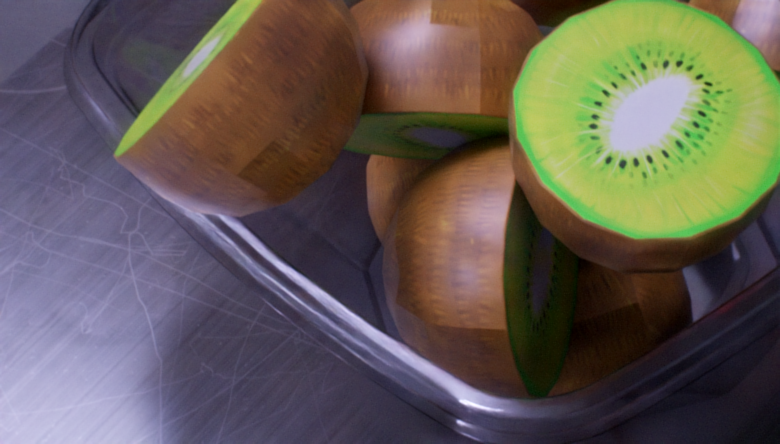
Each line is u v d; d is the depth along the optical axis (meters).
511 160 0.419
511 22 0.439
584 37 0.420
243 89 0.395
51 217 0.555
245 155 0.400
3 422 0.510
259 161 0.401
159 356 0.518
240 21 0.402
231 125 0.396
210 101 0.395
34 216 0.556
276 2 0.398
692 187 0.405
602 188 0.404
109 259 0.542
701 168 0.407
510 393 0.437
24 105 0.585
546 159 0.407
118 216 0.552
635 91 0.415
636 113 0.412
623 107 0.413
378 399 0.501
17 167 0.569
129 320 0.527
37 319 0.531
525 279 0.433
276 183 0.407
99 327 0.527
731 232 0.407
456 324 0.425
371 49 0.434
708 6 0.453
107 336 0.525
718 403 0.489
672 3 0.425
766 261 0.515
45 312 0.532
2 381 0.519
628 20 0.423
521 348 0.431
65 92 0.586
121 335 0.524
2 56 1.961
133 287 0.535
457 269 0.422
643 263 0.409
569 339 0.465
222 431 0.500
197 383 0.511
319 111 0.402
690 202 0.403
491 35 0.434
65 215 0.554
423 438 0.492
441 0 0.438
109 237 0.547
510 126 0.418
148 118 0.416
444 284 0.424
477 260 0.421
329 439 0.495
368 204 0.501
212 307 0.527
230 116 0.396
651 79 0.416
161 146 0.400
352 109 0.412
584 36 0.420
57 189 0.561
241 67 0.394
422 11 0.435
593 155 0.408
